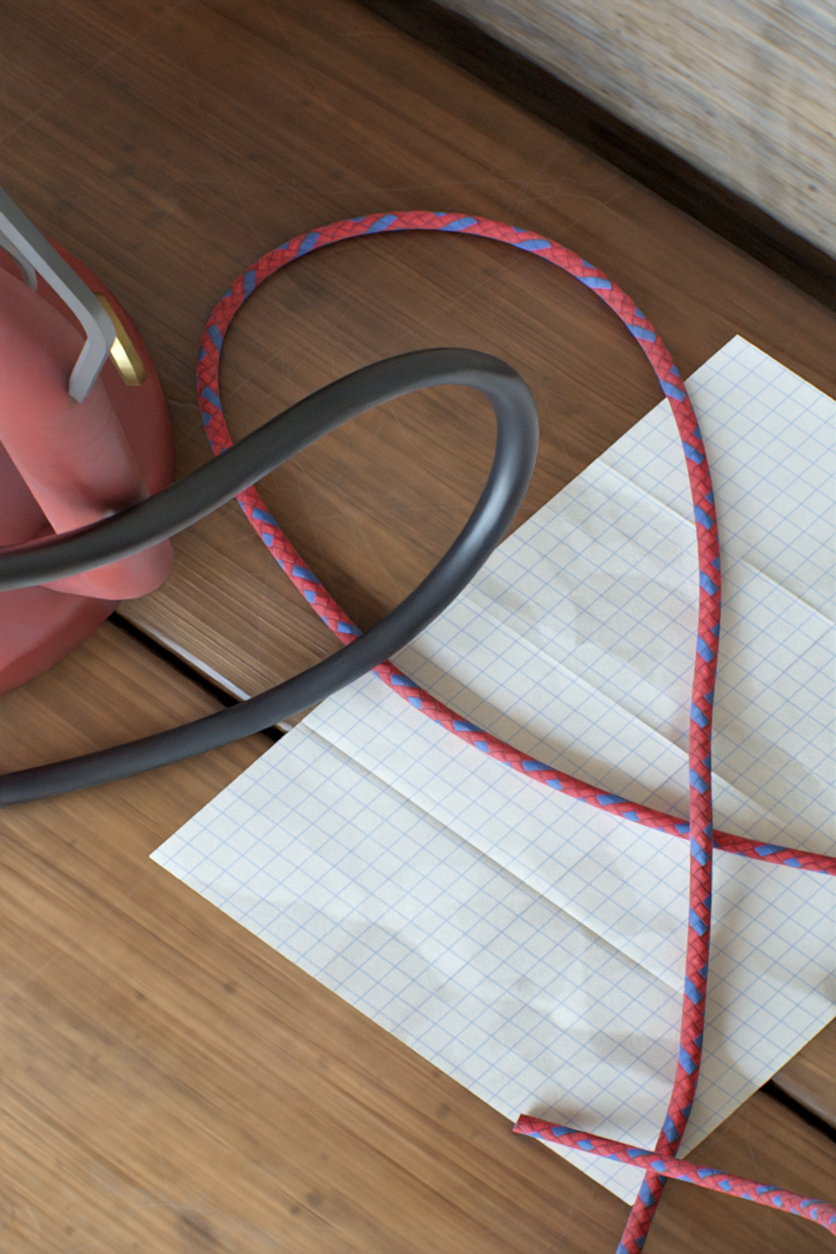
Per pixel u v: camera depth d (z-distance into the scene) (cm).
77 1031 52.4
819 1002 52.5
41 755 53.7
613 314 56.0
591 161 56.9
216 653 54.2
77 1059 52.3
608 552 54.7
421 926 52.9
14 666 51.6
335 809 53.4
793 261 60.6
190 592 54.5
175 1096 52.1
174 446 55.3
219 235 56.5
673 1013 52.4
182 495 41.4
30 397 34.3
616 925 52.9
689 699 54.0
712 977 52.6
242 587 54.6
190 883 53.1
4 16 57.8
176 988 52.6
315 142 57.0
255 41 57.6
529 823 53.4
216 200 56.7
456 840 53.3
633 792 53.5
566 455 55.2
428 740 53.8
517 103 62.9
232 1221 51.5
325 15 57.7
